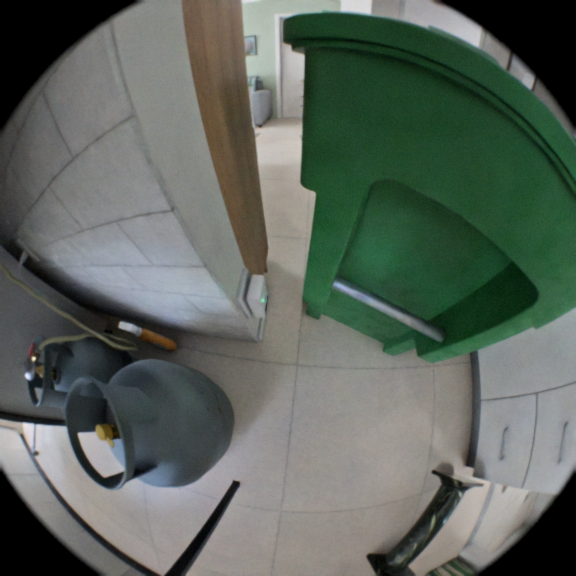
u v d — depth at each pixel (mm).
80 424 162
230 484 442
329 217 220
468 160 76
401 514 326
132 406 216
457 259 243
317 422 561
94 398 222
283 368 649
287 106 2111
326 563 216
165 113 84
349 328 713
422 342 406
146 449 220
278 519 370
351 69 64
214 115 172
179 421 279
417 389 590
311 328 714
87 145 58
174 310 436
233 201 328
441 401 553
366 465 472
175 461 234
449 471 385
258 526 348
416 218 240
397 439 508
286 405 590
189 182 159
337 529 332
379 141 112
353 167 148
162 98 70
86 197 107
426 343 384
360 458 488
